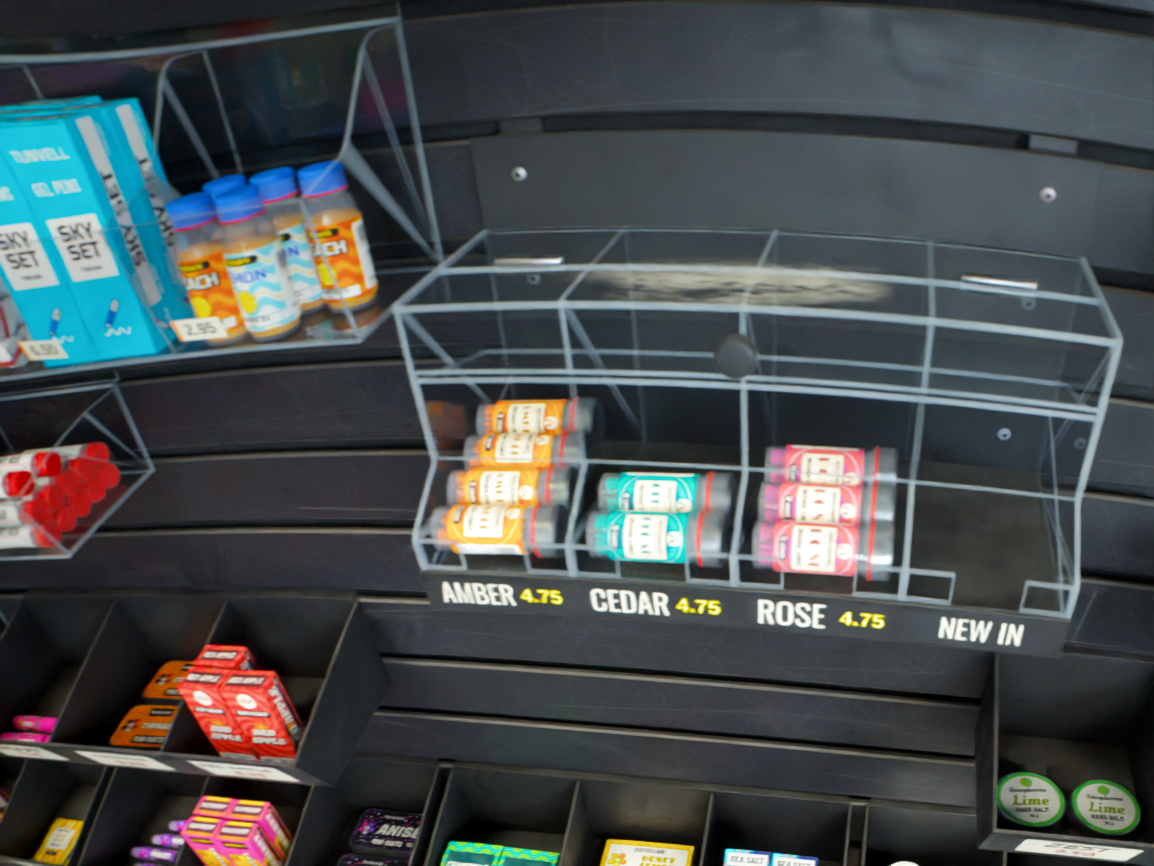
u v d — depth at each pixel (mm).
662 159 467
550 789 962
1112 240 483
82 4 394
